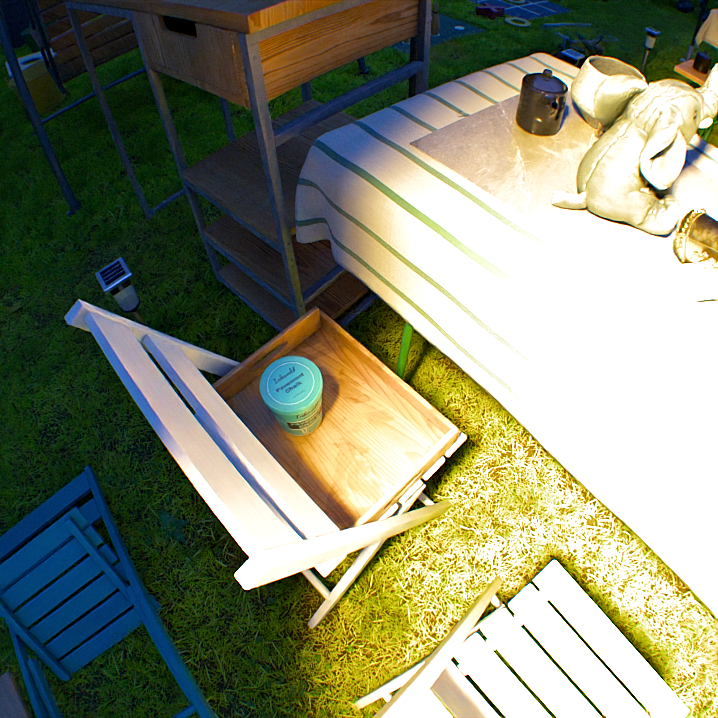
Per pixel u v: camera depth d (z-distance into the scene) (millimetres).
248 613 1037
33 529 1112
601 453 610
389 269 801
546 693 574
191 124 2237
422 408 815
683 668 874
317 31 785
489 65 2542
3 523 1162
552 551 1107
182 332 1512
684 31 3373
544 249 628
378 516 723
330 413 842
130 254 1731
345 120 1343
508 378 694
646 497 570
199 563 1111
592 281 595
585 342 542
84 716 873
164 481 1248
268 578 401
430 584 1079
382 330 1471
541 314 573
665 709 527
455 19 3046
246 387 877
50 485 1224
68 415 1367
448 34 2855
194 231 1774
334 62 865
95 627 971
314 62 830
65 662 927
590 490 664
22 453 1283
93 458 1259
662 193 606
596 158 603
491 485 1216
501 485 1202
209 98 2406
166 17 884
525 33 2898
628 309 567
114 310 1595
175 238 1767
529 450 1263
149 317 1563
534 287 583
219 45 723
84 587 1075
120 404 1374
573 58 1807
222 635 1023
